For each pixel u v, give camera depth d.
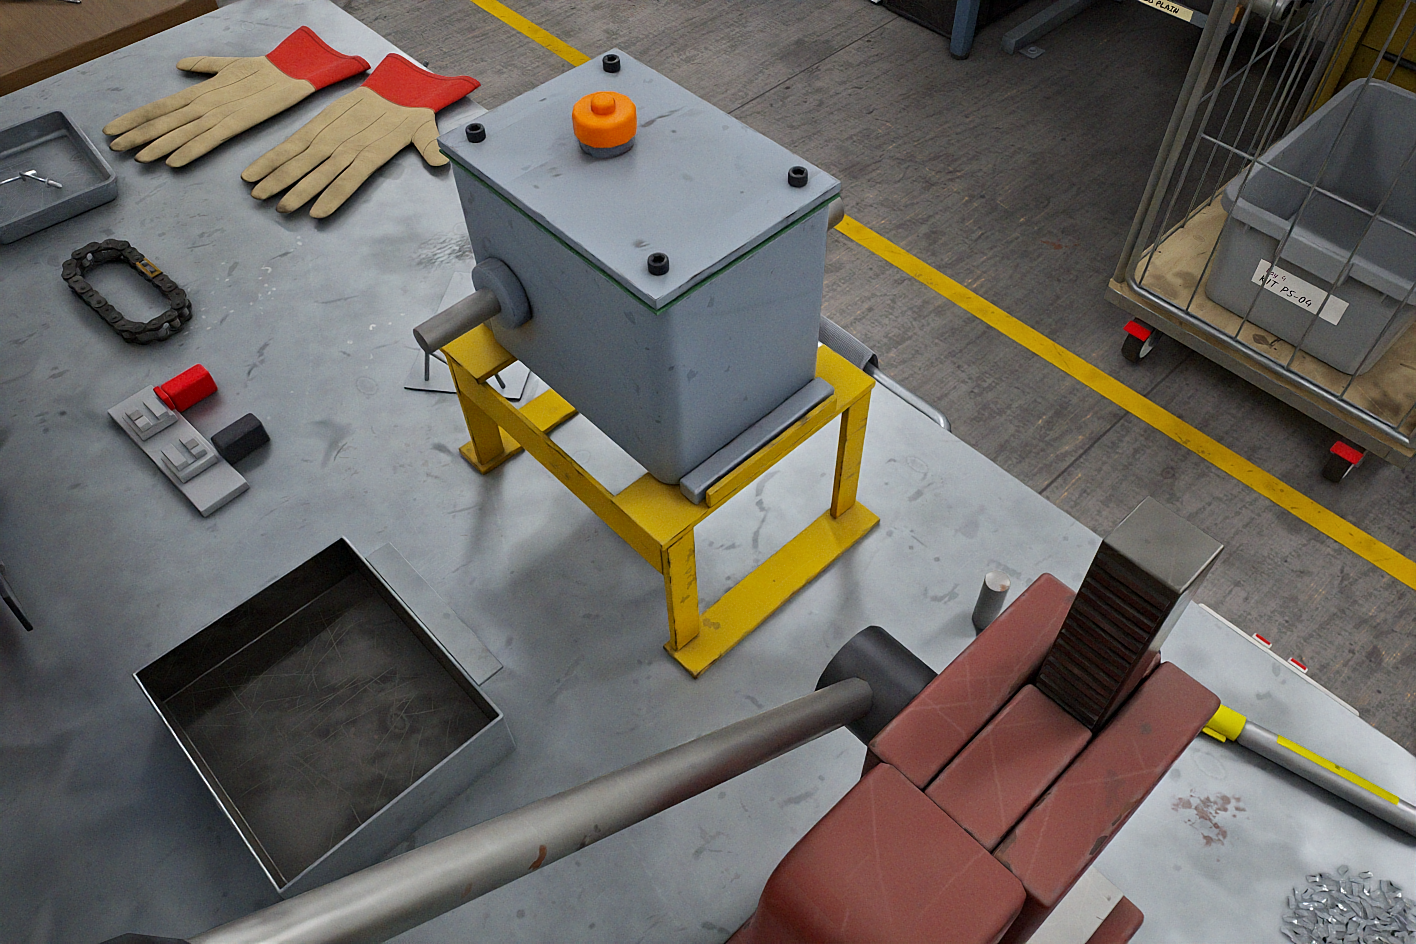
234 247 0.908
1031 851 0.322
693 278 0.476
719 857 0.584
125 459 0.766
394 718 0.630
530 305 0.576
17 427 0.787
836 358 0.642
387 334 0.840
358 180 0.944
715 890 0.574
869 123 2.527
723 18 2.829
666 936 0.560
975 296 2.155
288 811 0.597
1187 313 1.826
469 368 0.642
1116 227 2.279
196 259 0.899
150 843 0.595
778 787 0.608
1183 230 2.000
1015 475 1.875
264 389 0.806
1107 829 0.326
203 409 0.795
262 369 0.819
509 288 0.564
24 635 0.679
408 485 0.747
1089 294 2.153
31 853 0.593
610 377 0.550
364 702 0.637
